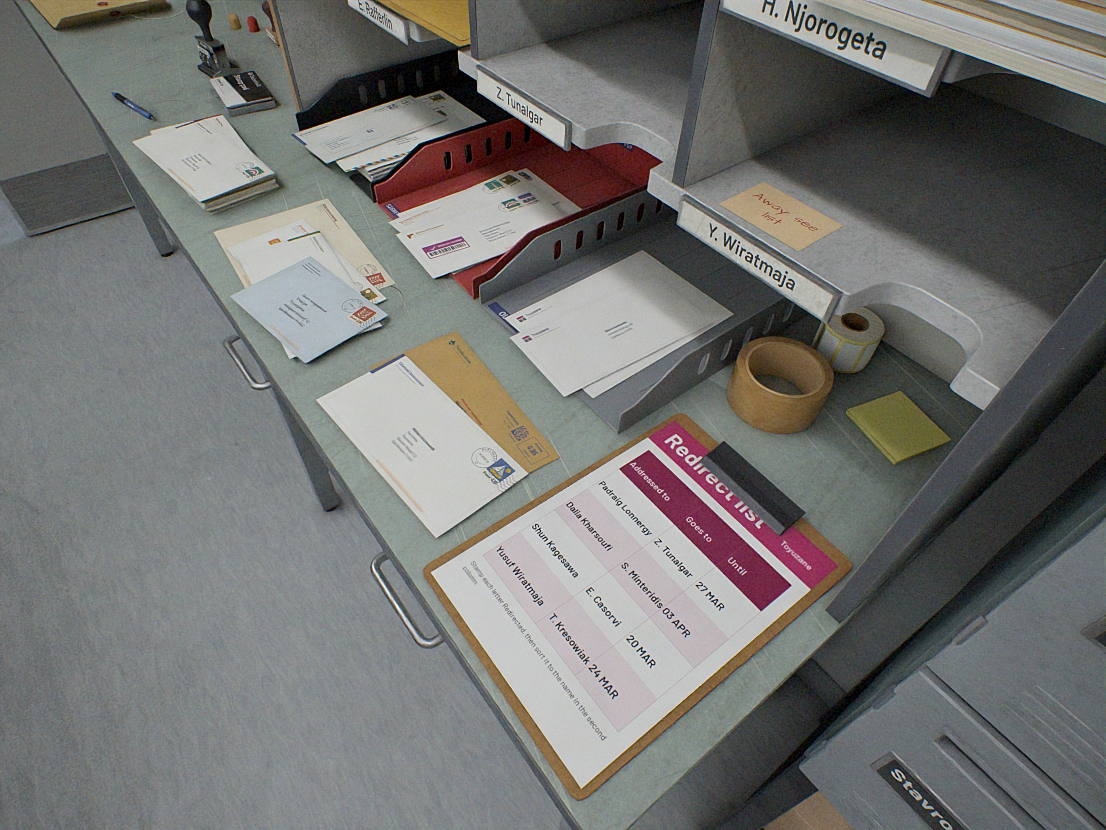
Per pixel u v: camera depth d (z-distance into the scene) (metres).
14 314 1.934
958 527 0.862
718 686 0.530
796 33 0.358
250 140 1.071
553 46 0.649
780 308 0.757
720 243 0.472
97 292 2.005
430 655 1.320
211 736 1.215
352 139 1.025
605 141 0.560
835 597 0.554
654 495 0.643
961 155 0.529
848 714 0.573
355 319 0.786
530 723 0.506
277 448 1.642
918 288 0.418
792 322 0.808
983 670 0.399
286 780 1.171
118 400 1.731
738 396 0.702
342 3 1.016
